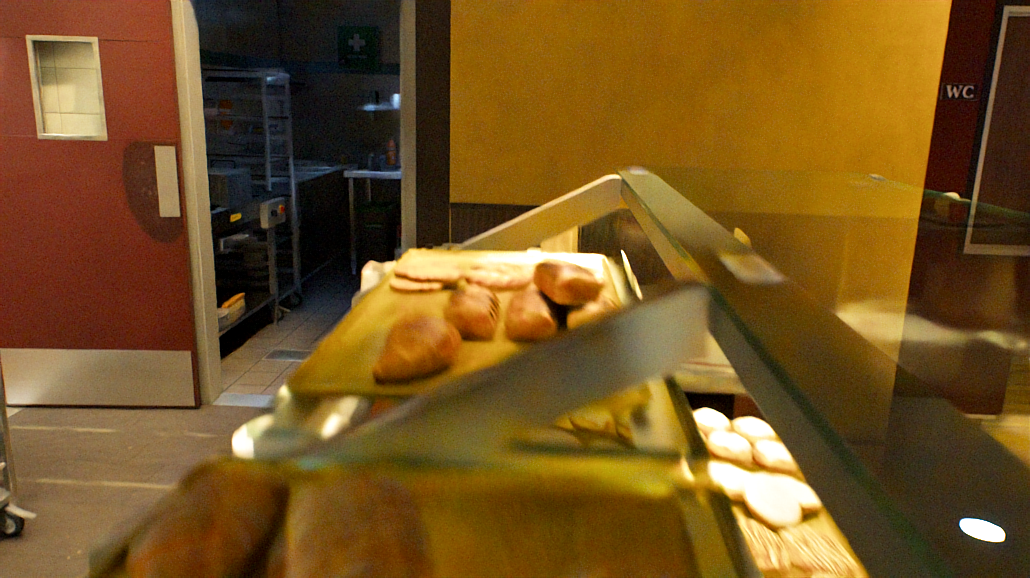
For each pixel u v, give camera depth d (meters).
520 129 3.412
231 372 4.248
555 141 3.416
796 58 3.279
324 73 6.928
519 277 1.217
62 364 3.666
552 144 3.419
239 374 4.221
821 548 1.182
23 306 3.594
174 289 3.599
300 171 6.605
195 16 3.511
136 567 0.464
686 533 0.525
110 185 3.476
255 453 0.711
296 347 4.694
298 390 0.768
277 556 0.473
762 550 1.084
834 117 3.326
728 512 0.600
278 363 4.409
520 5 3.290
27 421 3.560
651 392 0.775
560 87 3.360
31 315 3.606
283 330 5.023
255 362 4.415
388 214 6.626
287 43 6.885
